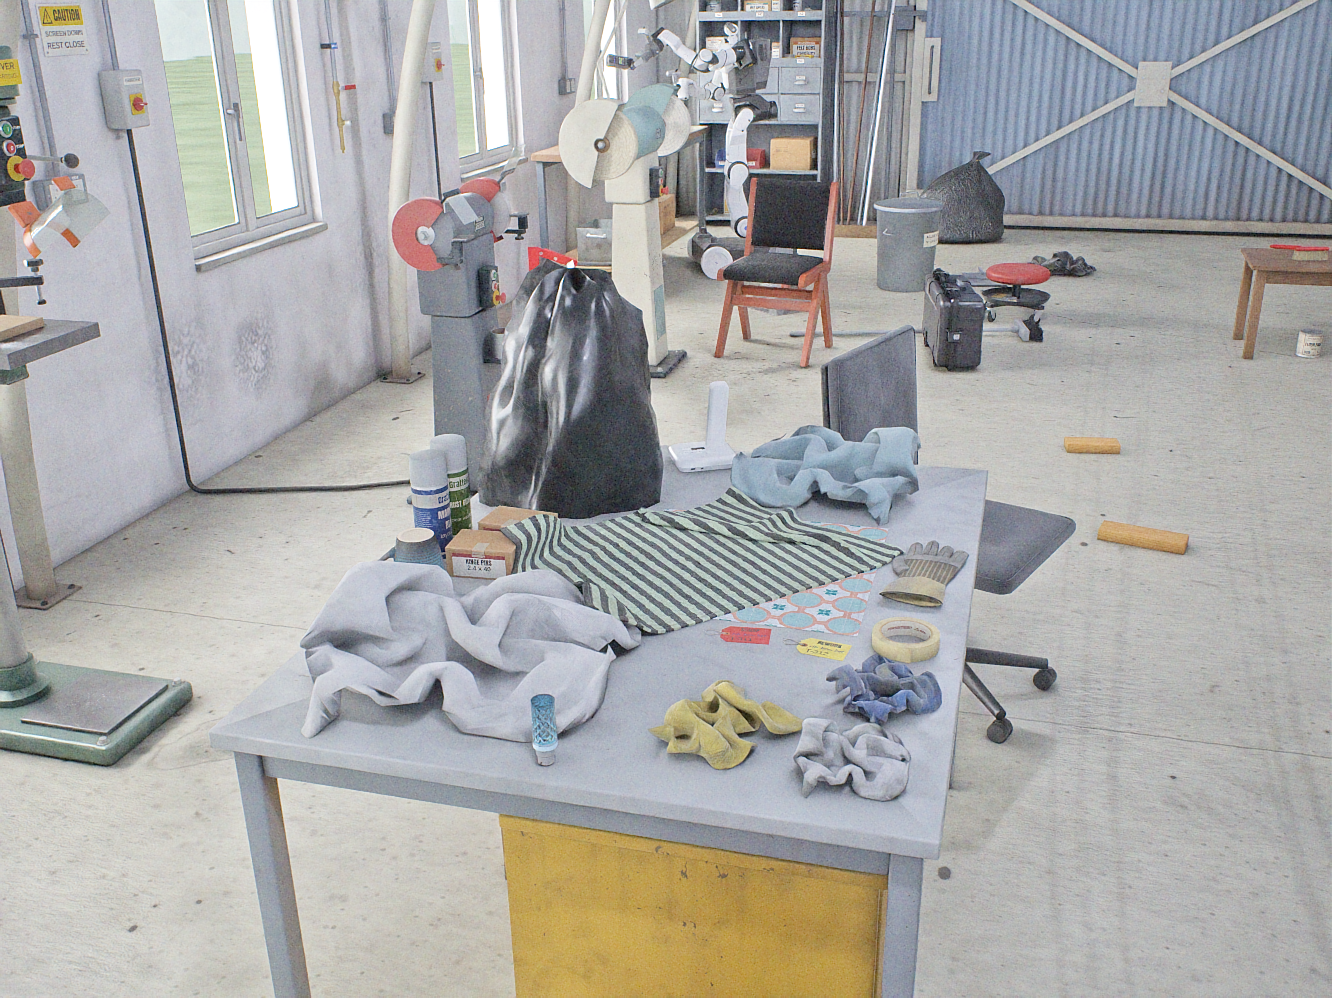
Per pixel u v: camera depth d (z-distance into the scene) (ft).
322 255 18.079
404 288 19.337
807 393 18.898
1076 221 30.881
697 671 6.203
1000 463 15.998
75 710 10.351
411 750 5.592
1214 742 10.047
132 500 14.602
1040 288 25.211
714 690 5.723
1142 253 28.327
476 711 5.616
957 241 29.554
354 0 18.307
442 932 8.147
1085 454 16.256
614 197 19.126
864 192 30.498
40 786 9.733
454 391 14.631
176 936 8.151
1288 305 23.566
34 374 12.972
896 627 6.503
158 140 14.488
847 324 22.747
